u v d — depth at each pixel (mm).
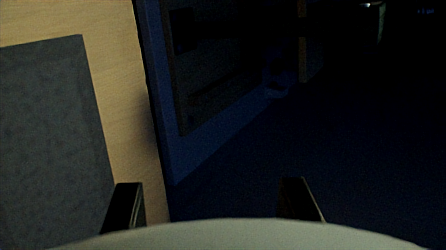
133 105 538
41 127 384
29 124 372
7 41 367
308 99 1336
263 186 798
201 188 814
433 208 671
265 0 1187
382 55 1908
